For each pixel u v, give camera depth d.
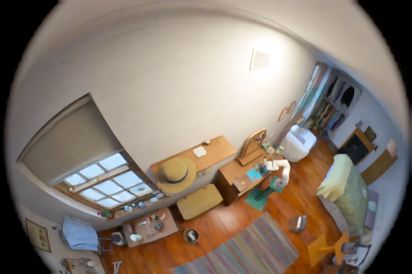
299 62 0.983
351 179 1.522
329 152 3.006
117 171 0.948
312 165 2.710
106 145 0.661
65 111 0.331
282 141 2.596
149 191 1.511
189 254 1.535
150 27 0.332
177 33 0.409
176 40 0.434
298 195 2.204
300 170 2.630
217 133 1.134
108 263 1.048
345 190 1.418
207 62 0.597
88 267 0.473
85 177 0.799
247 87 0.898
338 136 2.824
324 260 0.951
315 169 2.619
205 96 0.767
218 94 0.809
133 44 0.351
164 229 1.442
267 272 1.196
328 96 2.934
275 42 0.668
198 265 1.395
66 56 0.178
